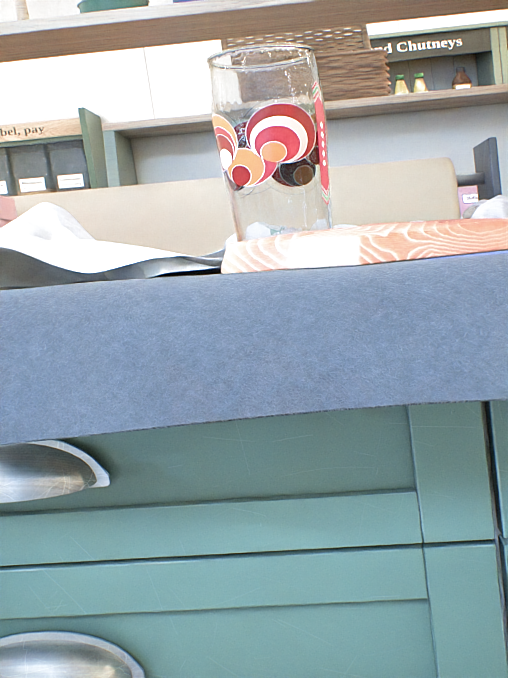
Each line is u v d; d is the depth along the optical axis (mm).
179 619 504
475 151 944
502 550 482
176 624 505
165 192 911
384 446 478
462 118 2389
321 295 400
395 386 373
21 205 925
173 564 490
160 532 488
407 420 475
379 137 2414
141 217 902
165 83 4335
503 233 492
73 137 4391
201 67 4309
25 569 498
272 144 589
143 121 2268
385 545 487
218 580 490
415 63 4219
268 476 486
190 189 910
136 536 489
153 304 411
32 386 395
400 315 388
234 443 484
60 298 424
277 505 480
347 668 502
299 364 383
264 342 390
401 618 494
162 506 486
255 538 484
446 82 4223
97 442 489
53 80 4371
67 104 4386
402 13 914
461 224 479
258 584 489
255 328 394
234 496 489
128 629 507
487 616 482
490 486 490
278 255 465
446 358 376
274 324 394
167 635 506
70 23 860
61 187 4166
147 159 2469
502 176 2408
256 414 375
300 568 485
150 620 505
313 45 2581
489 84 3973
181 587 492
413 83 4235
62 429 385
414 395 370
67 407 389
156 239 901
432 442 468
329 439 480
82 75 4357
